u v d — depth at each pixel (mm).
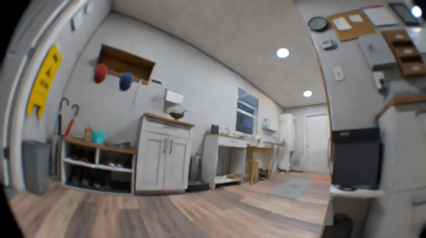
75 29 499
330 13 650
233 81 2804
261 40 1827
